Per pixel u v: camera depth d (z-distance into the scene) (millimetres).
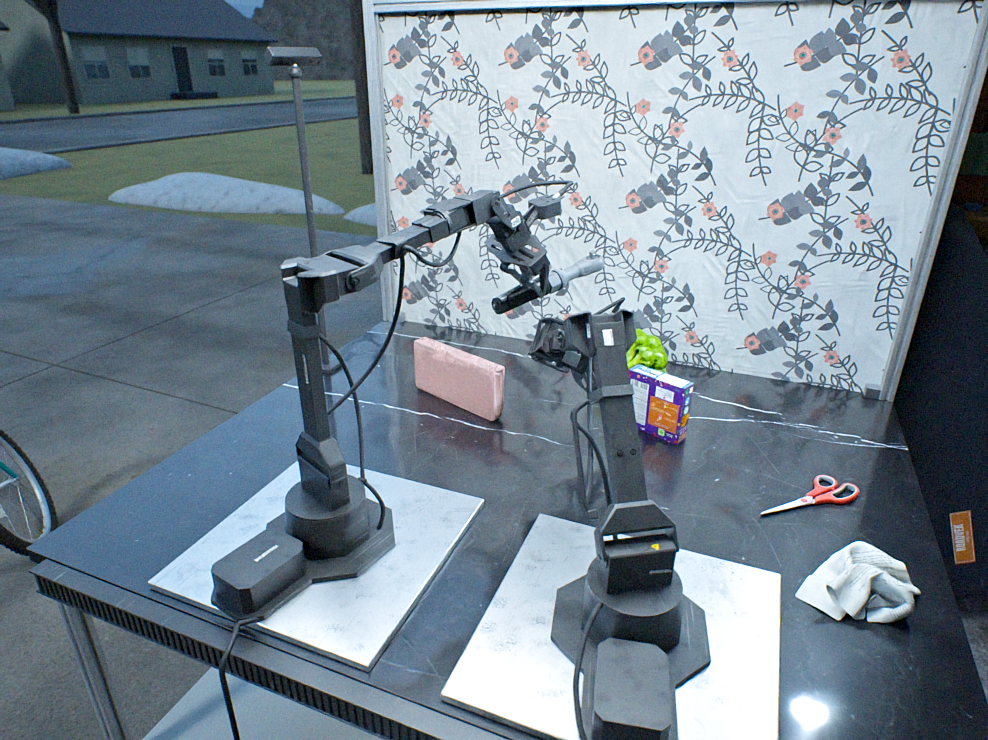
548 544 1041
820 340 1551
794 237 1489
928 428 1681
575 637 860
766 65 1384
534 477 1236
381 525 1061
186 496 1180
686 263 1604
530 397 1533
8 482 2112
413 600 933
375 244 964
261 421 1429
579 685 804
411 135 1758
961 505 1742
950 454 1696
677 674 808
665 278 1638
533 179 1674
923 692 810
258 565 919
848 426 1411
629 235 1633
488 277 1830
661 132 1514
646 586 840
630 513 829
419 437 1368
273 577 912
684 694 792
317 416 945
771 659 839
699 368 1681
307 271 859
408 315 1983
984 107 3855
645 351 1497
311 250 1550
